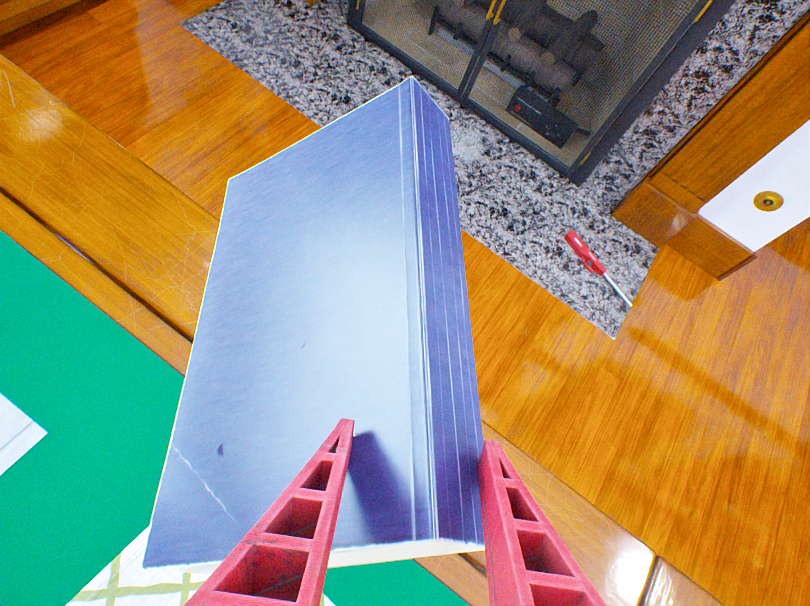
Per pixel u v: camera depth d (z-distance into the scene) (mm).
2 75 486
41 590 326
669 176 1497
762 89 1223
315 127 1554
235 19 1670
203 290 439
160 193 470
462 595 382
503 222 1558
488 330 1383
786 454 1435
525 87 1728
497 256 1501
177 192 475
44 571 330
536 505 125
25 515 341
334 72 1670
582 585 104
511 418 1285
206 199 1355
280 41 1674
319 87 1625
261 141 1482
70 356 391
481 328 1380
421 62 1707
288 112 1555
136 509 357
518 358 1366
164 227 456
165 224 458
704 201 1488
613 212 1670
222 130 1466
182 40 1582
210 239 462
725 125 1321
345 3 1757
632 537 433
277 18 1719
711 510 1304
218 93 1523
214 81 1540
